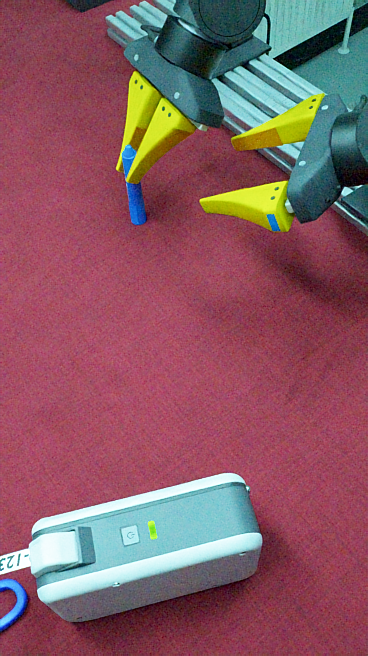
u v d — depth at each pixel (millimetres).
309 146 516
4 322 629
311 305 624
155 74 579
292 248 669
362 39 2394
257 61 820
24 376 591
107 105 830
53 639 458
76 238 692
